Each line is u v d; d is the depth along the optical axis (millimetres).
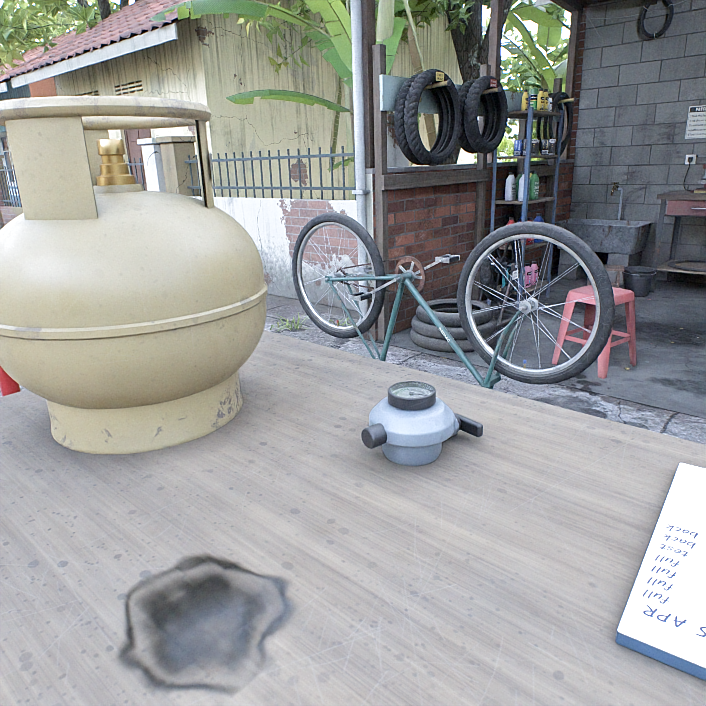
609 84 5477
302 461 495
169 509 432
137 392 483
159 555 381
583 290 3302
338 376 689
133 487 464
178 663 297
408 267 4125
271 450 516
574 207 5989
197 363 493
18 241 459
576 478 455
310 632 315
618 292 3228
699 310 4495
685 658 281
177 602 339
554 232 2095
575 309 4645
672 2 4984
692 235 5328
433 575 355
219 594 344
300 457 502
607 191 5734
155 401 507
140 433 517
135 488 462
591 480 452
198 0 5333
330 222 2856
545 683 280
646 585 328
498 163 4768
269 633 315
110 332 448
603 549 373
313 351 784
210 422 554
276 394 641
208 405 549
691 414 2729
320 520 413
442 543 384
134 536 402
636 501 423
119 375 465
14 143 457
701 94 5010
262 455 508
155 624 324
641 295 4961
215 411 558
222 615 328
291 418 580
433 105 3843
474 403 601
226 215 552
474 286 4817
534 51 8593
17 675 294
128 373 466
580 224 5501
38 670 296
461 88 3968
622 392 3006
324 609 330
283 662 296
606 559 363
